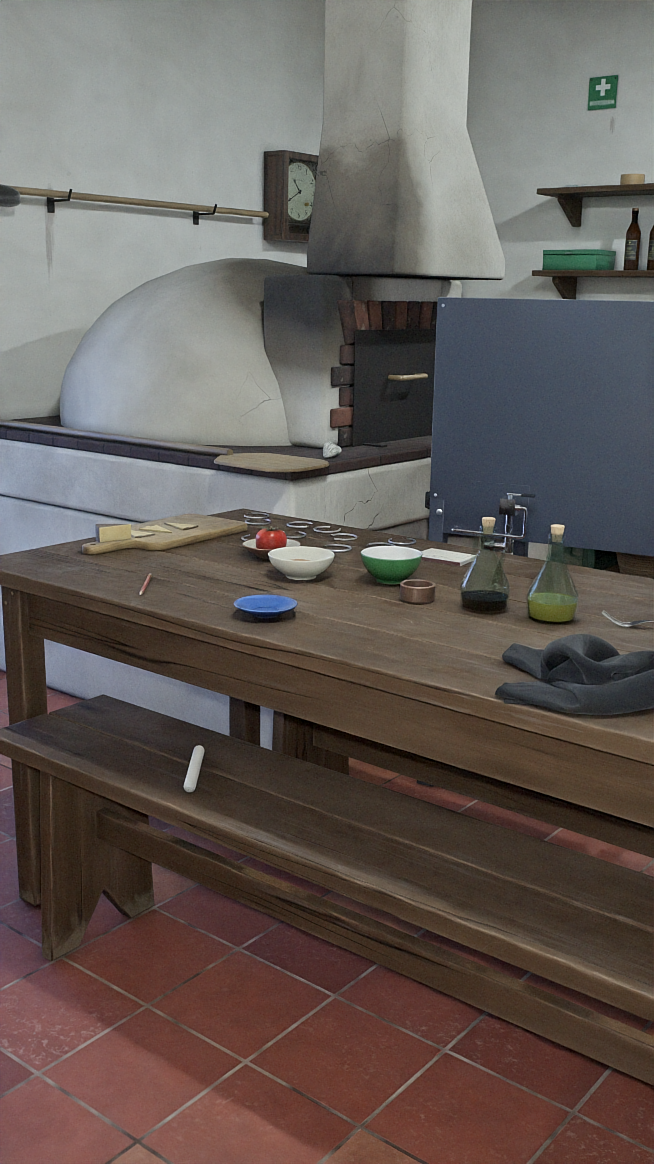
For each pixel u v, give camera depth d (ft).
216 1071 6.354
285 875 8.524
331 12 10.737
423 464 11.194
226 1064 6.414
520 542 11.857
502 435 9.110
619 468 8.753
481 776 8.119
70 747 7.059
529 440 9.020
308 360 10.871
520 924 5.150
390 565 6.944
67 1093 6.155
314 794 6.458
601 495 8.862
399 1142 5.843
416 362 11.838
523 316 8.823
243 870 6.722
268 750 7.070
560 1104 6.141
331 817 6.176
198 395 11.122
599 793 5.064
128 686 11.537
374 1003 6.996
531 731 4.984
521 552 11.877
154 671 6.816
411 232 10.494
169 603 6.546
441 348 9.175
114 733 7.297
